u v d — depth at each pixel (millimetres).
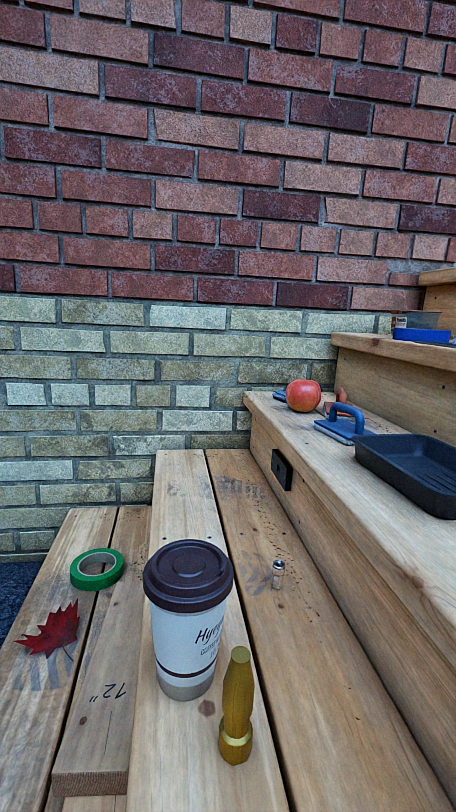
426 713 366
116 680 529
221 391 1109
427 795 335
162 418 1103
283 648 470
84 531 998
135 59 882
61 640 671
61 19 844
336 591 558
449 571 349
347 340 998
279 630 496
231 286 1039
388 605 428
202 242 1000
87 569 856
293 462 660
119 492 1140
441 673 346
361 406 982
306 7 909
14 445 1054
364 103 978
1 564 1125
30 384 1022
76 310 993
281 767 363
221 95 925
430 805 328
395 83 979
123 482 1134
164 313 1029
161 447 1121
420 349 710
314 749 364
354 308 1108
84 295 993
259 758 355
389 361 860
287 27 912
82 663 635
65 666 627
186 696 399
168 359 1065
